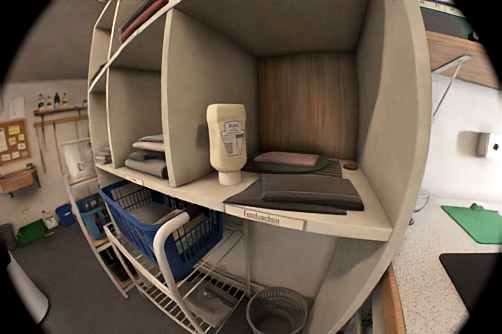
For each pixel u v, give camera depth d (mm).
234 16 252
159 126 598
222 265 962
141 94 492
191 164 322
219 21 267
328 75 436
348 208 199
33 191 1008
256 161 419
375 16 144
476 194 248
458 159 281
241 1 201
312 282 688
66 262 811
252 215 220
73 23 486
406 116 128
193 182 321
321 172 343
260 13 243
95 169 669
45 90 984
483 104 178
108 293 719
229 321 723
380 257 154
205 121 343
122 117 444
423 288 114
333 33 290
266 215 210
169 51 220
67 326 342
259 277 844
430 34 136
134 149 510
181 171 299
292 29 303
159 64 461
